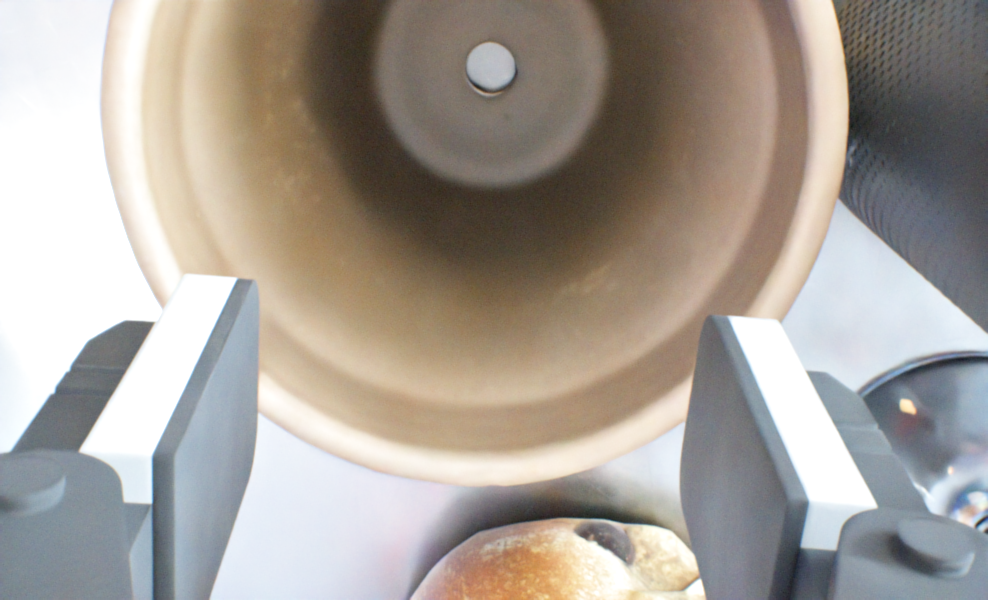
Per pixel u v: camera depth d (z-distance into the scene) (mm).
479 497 321
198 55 210
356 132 274
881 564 86
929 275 219
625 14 265
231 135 222
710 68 227
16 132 293
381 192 272
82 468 88
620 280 239
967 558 85
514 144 287
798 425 105
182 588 100
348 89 273
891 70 216
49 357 309
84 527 82
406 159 285
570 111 285
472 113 285
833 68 189
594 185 274
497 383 229
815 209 196
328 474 319
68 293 304
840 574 85
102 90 193
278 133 239
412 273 255
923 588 84
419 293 249
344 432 209
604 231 258
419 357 232
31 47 287
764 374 114
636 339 226
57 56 288
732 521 111
